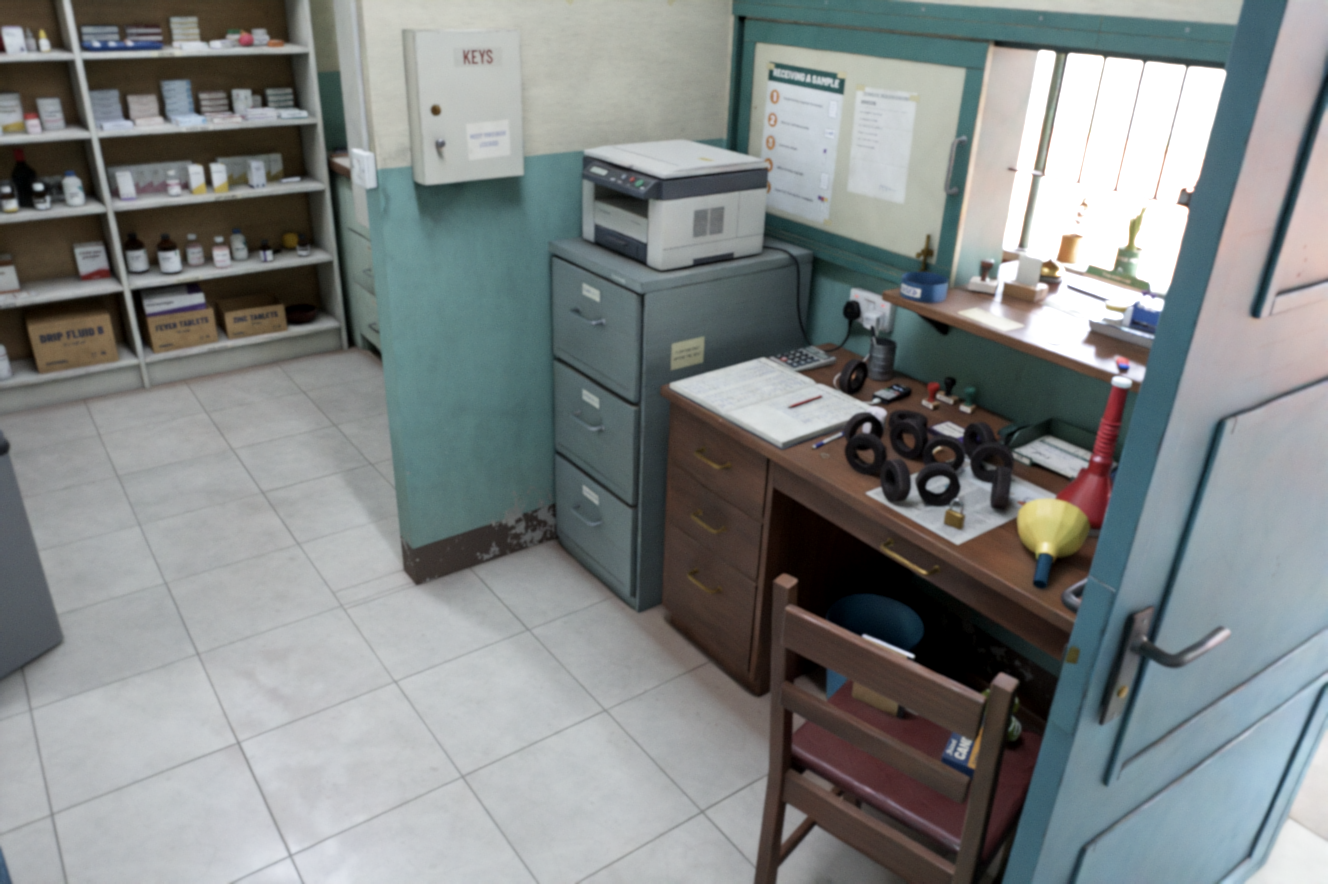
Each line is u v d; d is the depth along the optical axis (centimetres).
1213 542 120.5
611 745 237.3
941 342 250.5
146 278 408.0
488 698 250.9
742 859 208.0
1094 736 123.5
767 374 253.0
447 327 268.2
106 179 403.1
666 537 267.5
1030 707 234.7
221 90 416.5
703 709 250.0
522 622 280.6
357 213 271.0
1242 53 86.4
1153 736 136.1
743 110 284.9
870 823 164.0
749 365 258.3
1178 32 181.3
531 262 276.5
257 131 431.4
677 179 240.2
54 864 200.0
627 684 257.7
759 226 262.1
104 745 230.9
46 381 396.5
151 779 222.0
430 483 284.3
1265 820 192.5
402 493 284.9
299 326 455.4
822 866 207.0
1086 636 114.4
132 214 413.9
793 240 279.7
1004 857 189.6
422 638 272.1
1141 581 112.7
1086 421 221.9
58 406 400.3
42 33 355.4
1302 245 102.4
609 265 252.9
